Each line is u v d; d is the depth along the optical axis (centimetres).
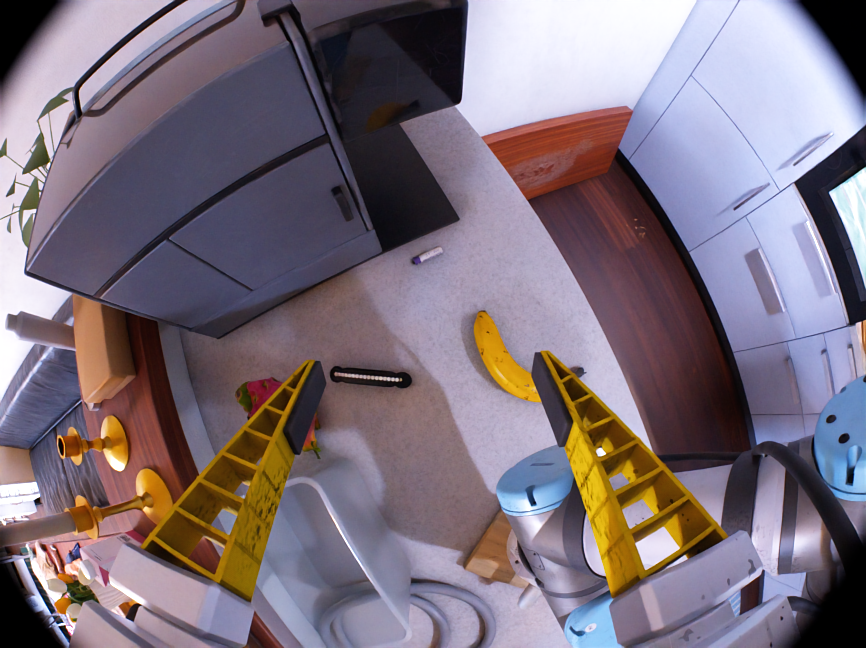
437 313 43.7
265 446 7.2
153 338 35.1
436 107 22.7
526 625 33.5
